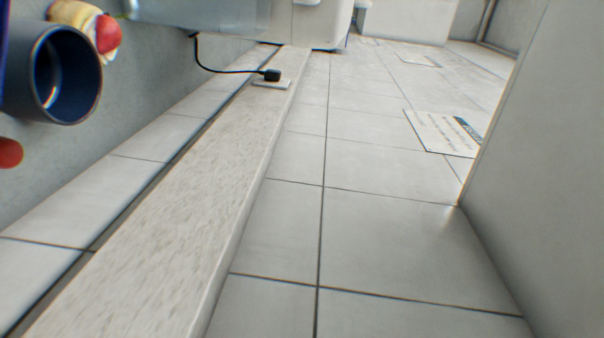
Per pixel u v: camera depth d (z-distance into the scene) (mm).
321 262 375
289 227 422
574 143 309
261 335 289
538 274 330
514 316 342
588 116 298
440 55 2040
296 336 292
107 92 498
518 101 406
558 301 300
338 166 585
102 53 394
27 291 297
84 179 456
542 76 368
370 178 561
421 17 2330
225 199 380
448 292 360
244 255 370
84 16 377
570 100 322
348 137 706
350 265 377
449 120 892
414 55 1875
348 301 333
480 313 340
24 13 342
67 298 246
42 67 292
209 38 898
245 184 413
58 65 295
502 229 401
